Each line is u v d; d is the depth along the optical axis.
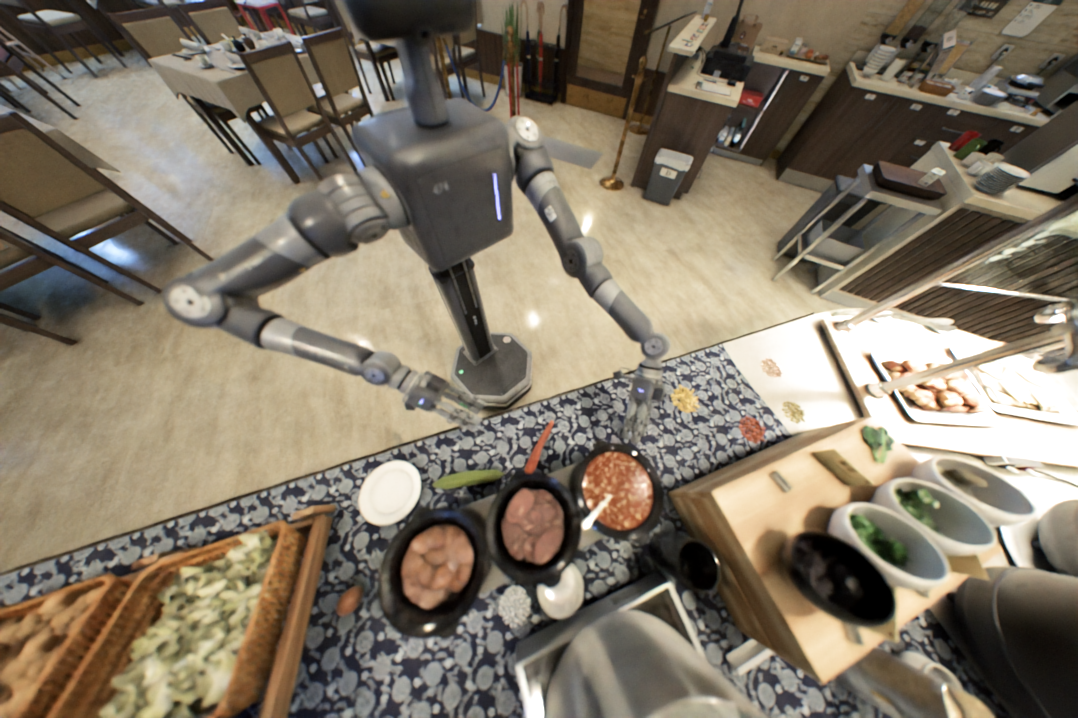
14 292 1.854
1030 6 2.202
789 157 3.185
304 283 2.049
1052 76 2.336
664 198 2.804
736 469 0.658
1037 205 1.497
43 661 0.420
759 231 2.741
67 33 3.596
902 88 2.413
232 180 2.615
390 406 1.628
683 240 2.593
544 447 0.750
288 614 0.479
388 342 1.844
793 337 0.999
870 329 0.996
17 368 1.601
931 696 0.431
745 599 0.538
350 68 2.397
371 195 0.484
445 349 1.845
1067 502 0.672
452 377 1.472
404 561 0.489
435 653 0.541
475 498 0.679
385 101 3.679
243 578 0.513
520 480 0.546
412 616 0.446
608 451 0.591
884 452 0.591
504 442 0.750
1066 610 0.479
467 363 1.514
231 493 1.361
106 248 2.097
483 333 1.348
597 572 0.620
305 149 2.966
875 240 2.016
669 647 0.391
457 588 0.480
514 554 0.506
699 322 2.102
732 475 0.611
